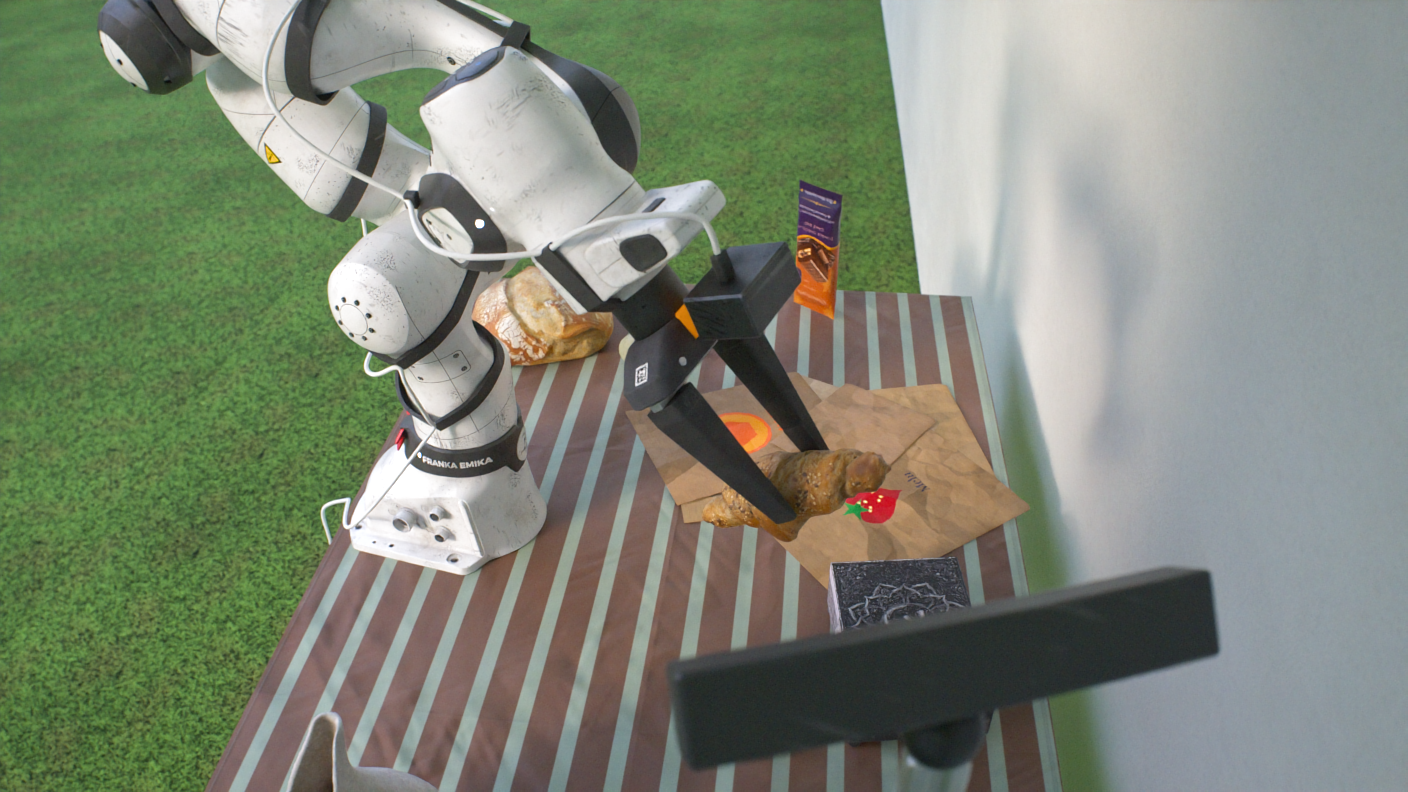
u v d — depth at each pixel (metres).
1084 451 1.149
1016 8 1.641
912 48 3.631
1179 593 0.311
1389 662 0.490
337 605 1.079
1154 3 0.927
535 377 1.427
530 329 1.418
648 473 1.260
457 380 1.016
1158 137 0.919
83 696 1.841
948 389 1.397
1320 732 0.557
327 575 1.116
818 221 1.471
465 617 1.069
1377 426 0.522
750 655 0.297
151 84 0.849
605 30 5.352
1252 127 0.703
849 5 5.762
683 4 5.773
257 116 0.926
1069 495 1.206
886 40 5.194
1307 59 0.611
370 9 0.763
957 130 2.356
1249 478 0.694
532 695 0.987
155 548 2.186
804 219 1.489
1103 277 1.101
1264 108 0.681
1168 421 0.873
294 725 0.950
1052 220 1.358
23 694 1.835
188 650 1.950
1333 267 0.579
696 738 0.283
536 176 0.652
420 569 1.126
